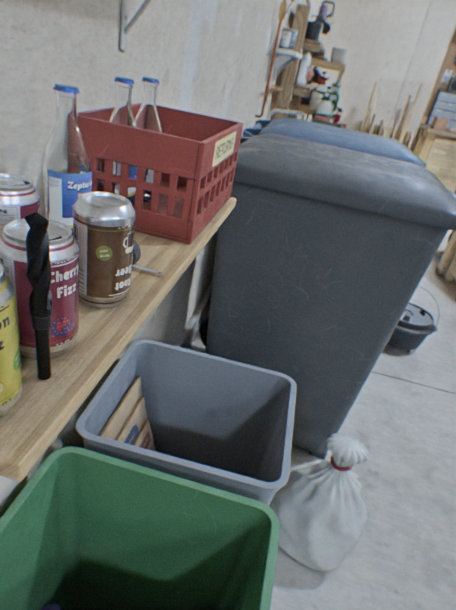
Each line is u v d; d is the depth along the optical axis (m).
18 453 0.333
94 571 1.052
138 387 1.263
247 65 1.956
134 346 1.220
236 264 1.384
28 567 0.854
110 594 1.080
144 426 1.295
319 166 1.236
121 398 1.186
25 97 0.593
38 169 0.663
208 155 0.696
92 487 0.921
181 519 0.907
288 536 1.364
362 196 1.168
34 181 0.661
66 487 0.925
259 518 0.856
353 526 1.270
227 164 0.875
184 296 1.937
